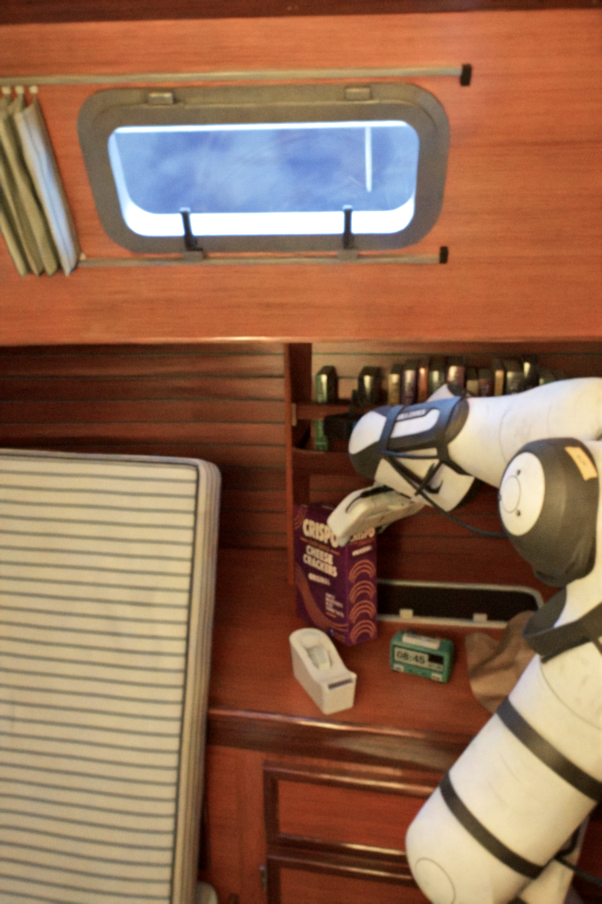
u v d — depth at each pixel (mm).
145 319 1193
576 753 616
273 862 1200
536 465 601
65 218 1015
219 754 1182
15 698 1064
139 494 1058
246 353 1721
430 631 1423
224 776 1193
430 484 983
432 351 1679
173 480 1052
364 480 1740
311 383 1707
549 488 584
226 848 1236
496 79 903
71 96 936
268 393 1727
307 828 1175
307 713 1192
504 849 641
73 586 1062
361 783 1121
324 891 1206
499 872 644
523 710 651
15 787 1059
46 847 1044
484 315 1163
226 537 1791
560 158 973
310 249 1078
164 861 1020
